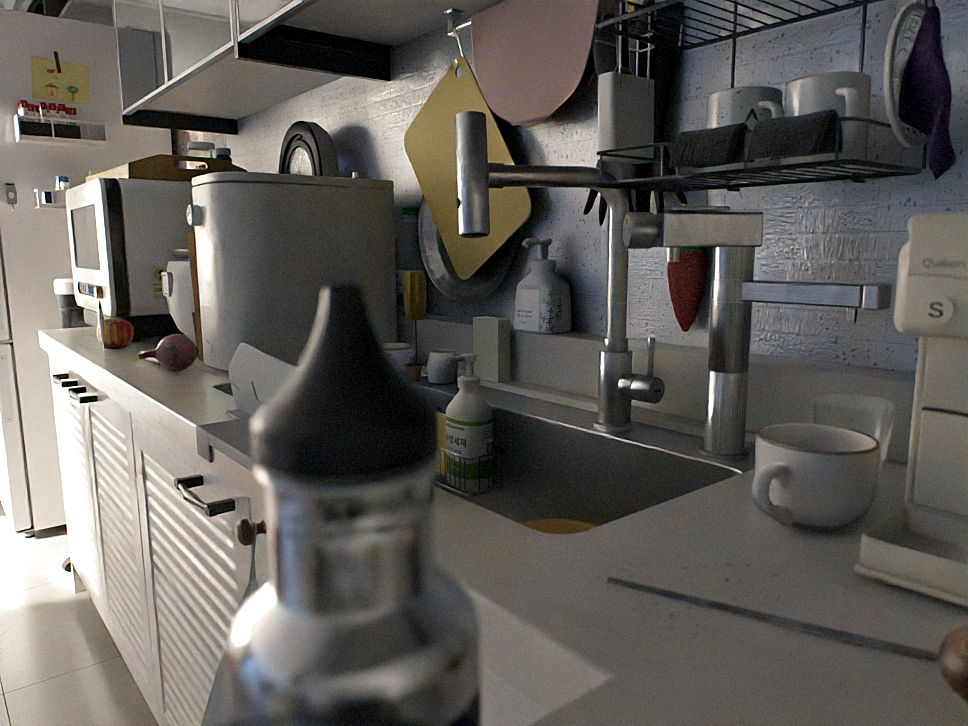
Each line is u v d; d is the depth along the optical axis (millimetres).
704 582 499
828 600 472
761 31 899
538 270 1187
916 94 665
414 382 1298
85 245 1931
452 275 1437
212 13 1438
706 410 836
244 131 2244
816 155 714
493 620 471
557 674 426
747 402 902
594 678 401
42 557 2481
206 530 1042
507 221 1258
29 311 2535
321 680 167
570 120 1167
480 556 544
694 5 969
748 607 464
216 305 1330
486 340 1246
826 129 663
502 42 1192
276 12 1206
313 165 1696
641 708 363
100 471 1658
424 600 187
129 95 1993
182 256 1693
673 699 370
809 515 572
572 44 1073
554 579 505
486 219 872
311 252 1361
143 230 1744
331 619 176
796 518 581
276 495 178
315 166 1696
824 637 428
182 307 1587
